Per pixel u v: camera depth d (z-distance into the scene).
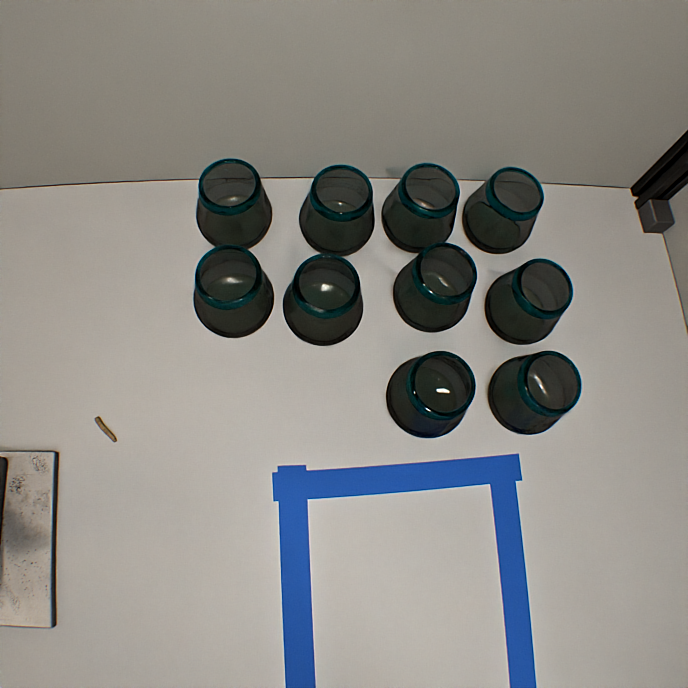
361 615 0.598
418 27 0.514
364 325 0.704
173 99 0.591
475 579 0.621
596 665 0.599
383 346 0.698
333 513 0.631
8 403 0.631
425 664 0.587
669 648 0.611
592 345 0.726
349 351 0.692
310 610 0.595
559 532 0.646
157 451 0.633
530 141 0.700
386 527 0.631
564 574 0.631
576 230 0.780
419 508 0.641
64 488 0.608
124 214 0.720
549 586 0.625
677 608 0.627
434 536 0.633
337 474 0.645
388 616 0.600
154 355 0.667
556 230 0.776
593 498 0.663
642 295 0.758
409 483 0.649
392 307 0.715
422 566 0.621
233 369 0.671
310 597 0.599
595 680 0.593
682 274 0.756
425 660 0.588
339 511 0.632
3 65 0.506
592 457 0.679
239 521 0.618
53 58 0.509
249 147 0.688
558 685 0.589
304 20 0.499
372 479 0.646
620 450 0.685
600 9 0.487
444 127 0.669
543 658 0.598
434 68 0.570
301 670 0.574
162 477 0.624
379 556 0.620
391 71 0.573
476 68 0.571
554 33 0.520
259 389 0.667
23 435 0.621
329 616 0.595
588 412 0.697
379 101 0.619
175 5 0.468
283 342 0.687
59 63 0.517
